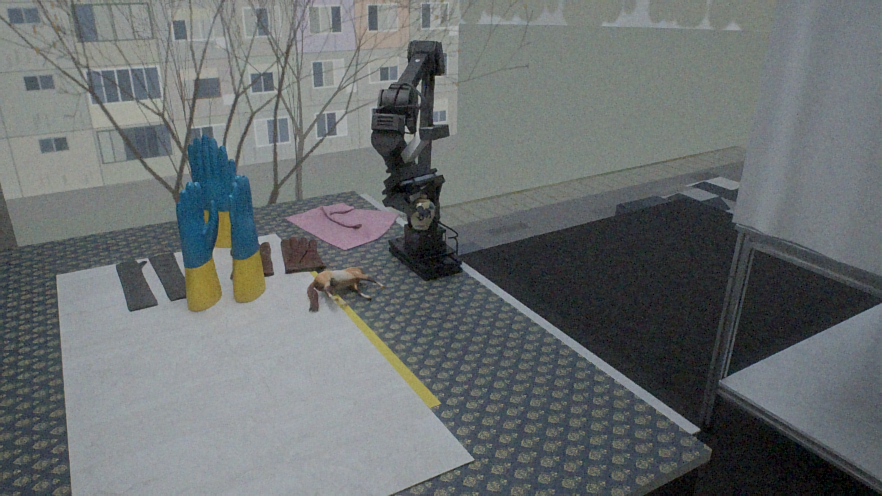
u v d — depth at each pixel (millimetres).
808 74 1847
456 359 1421
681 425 1228
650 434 1200
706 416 2469
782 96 1936
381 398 1286
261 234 2061
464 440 1180
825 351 2558
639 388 1335
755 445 2414
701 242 4181
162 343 1463
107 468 1102
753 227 2120
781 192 1987
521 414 1250
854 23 1725
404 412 1247
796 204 1968
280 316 1579
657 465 1125
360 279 1704
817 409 2222
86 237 2026
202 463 1115
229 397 1284
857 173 1784
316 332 1513
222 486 1066
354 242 2003
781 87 1934
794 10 1853
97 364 1385
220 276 1777
